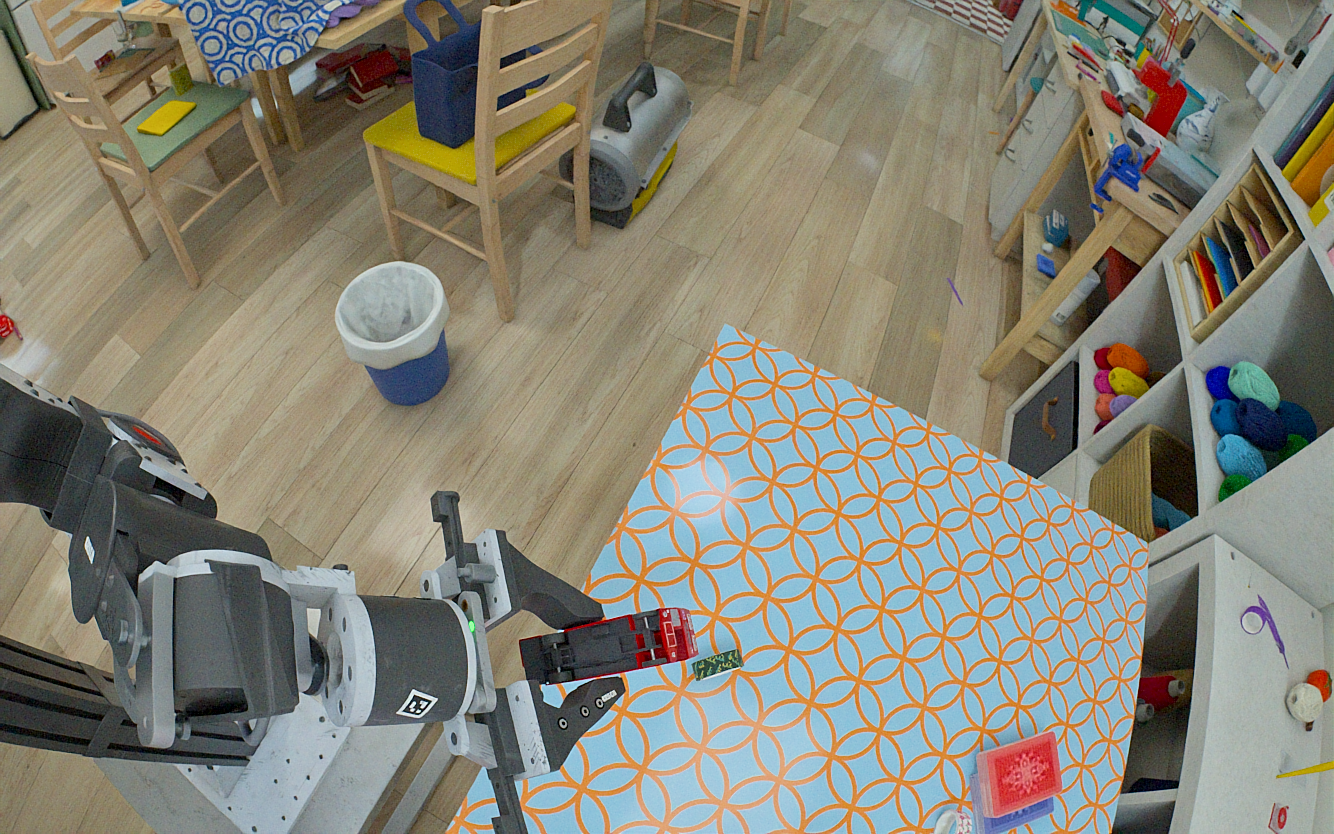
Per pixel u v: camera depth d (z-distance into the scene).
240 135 1.938
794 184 2.052
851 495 0.582
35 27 1.652
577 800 0.416
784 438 0.605
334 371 1.451
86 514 0.203
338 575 0.225
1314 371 0.656
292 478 1.291
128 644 0.143
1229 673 0.515
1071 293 1.433
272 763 0.602
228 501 1.235
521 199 1.843
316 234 1.687
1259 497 0.552
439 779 0.926
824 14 3.062
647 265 1.750
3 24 1.553
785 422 0.615
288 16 0.954
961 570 0.552
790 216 1.953
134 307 1.474
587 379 1.526
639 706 0.461
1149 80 1.178
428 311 1.357
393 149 1.255
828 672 0.491
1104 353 1.231
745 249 1.837
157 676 0.145
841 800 0.433
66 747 0.293
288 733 0.627
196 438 1.299
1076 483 1.100
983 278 1.950
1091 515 0.603
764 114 2.286
